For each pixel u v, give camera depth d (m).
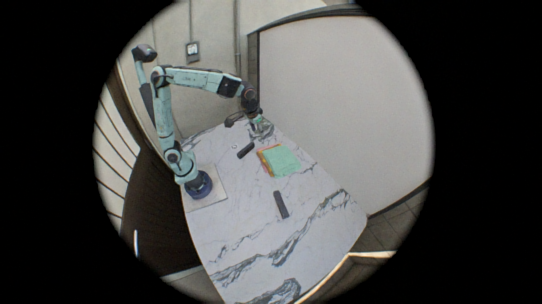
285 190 0.560
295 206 0.489
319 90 0.486
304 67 0.489
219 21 0.667
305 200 0.510
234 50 1.070
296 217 0.444
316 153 0.679
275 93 0.821
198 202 0.465
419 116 0.099
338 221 0.392
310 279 0.187
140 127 0.440
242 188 0.566
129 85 0.274
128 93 0.286
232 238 0.361
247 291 0.156
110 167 0.148
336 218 0.407
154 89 0.165
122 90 0.219
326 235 0.349
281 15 0.840
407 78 0.096
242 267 0.253
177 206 0.668
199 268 0.337
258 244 0.347
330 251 0.279
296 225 0.413
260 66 0.824
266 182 0.598
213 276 0.193
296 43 0.431
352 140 0.421
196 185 0.457
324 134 0.573
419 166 0.117
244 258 0.290
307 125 0.668
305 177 0.617
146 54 0.119
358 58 0.228
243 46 1.077
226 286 0.164
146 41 0.292
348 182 0.494
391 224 0.242
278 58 0.611
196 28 0.608
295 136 0.815
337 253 0.260
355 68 0.265
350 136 0.425
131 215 0.173
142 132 0.461
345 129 0.440
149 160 0.509
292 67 0.559
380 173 0.301
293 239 0.360
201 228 0.373
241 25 0.824
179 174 0.368
